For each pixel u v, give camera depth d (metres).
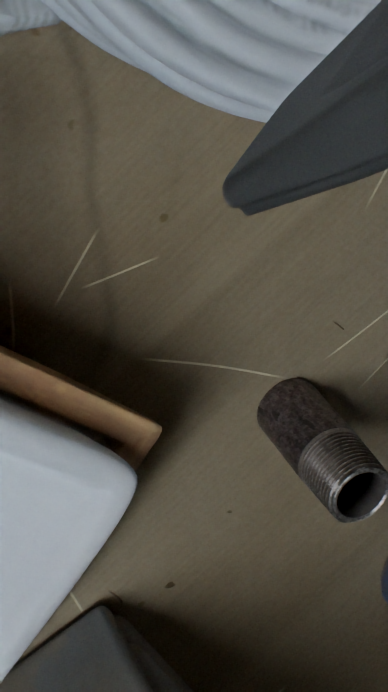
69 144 0.289
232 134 0.303
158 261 0.311
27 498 0.286
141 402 0.329
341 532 0.376
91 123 0.288
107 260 0.306
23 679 0.343
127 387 0.325
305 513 0.367
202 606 0.370
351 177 0.096
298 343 0.338
